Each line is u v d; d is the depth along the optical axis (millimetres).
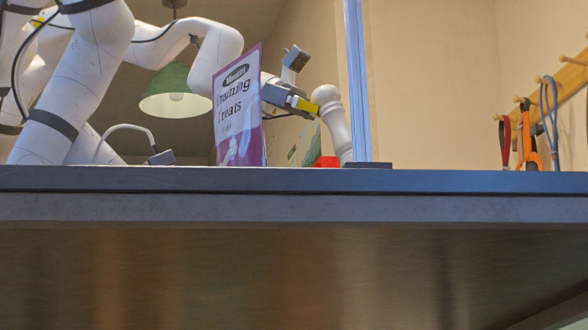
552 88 3408
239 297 2023
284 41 4630
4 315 2085
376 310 2213
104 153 1806
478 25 3991
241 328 2343
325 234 1608
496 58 3969
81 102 1787
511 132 3812
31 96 2363
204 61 2208
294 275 1865
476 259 1811
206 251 1674
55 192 1348
